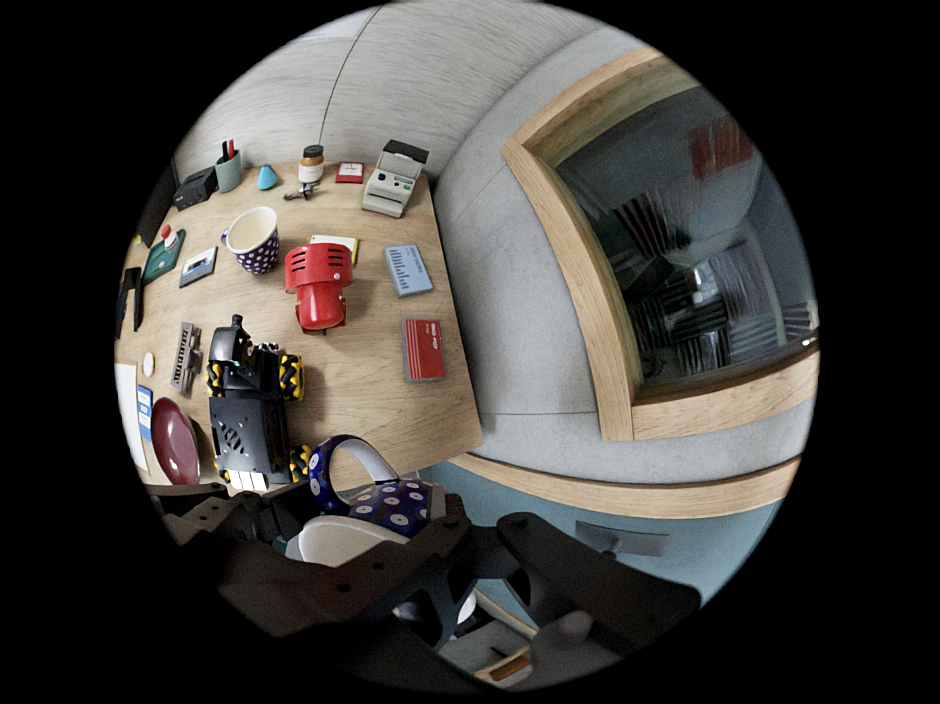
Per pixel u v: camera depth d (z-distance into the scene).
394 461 0.300
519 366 0.361
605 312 0.217
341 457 0.258
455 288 0.501
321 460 0.074
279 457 0.165
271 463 0.137
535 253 0.303
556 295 0.285
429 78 0.188
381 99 0.217
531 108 0.217
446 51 0.112
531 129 0.228
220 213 0.164
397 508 0.077
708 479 0.095
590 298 0.231
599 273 0.227
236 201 0.189
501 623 0.487
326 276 0.207
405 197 0.381
